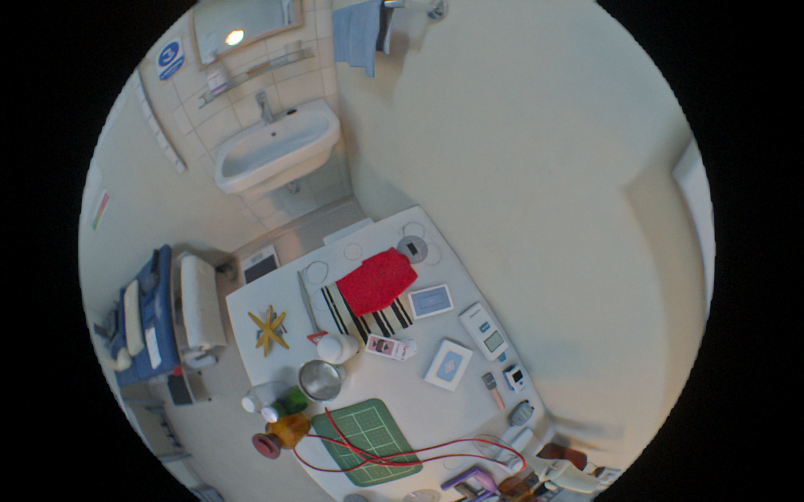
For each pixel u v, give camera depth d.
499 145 0.233
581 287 0.191
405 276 0.414
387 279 0.420
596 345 0.170
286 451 0.662
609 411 0.111
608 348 0.147
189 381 0.707
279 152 0.691
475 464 0.251
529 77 0.130
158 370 0.288
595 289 0.168
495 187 0.281
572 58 0.068
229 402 0.743
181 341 0.708
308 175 1.040
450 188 0.390
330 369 0.355
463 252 0.454
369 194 0.995
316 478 0.214
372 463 0.256
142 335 0.313
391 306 0.423
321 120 0.649
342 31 0.240
